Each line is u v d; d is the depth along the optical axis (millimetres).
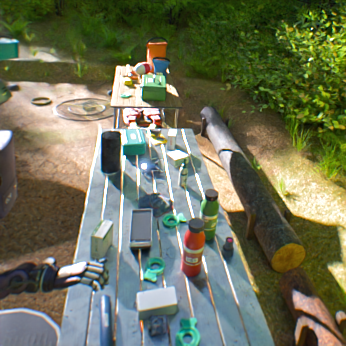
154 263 1190
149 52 3526
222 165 3201
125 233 1310
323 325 1629
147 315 990
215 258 1245
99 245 1163
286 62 3908
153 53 3522
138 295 1021
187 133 2230
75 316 976
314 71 3631
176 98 2911
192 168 1822
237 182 2747
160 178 1695
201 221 1140
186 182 1661
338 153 3194
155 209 1448
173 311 1016
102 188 1561
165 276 1144
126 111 3457
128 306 1025
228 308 1059
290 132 3599
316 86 3827
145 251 1237
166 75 3565
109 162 1650
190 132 2250
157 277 1136
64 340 910
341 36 3962
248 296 1109
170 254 1238
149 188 1605
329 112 3178
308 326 1657
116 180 1634
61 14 8804
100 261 929
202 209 1300
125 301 1039
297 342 1650
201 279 1149
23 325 1397
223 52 6073
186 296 1081
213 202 1291
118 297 1049
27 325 1399
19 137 3338
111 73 5273
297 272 1922
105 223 1217
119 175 1677
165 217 1409
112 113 4178
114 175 1672
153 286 1101
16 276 851
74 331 936
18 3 8249
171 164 1830
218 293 1106
